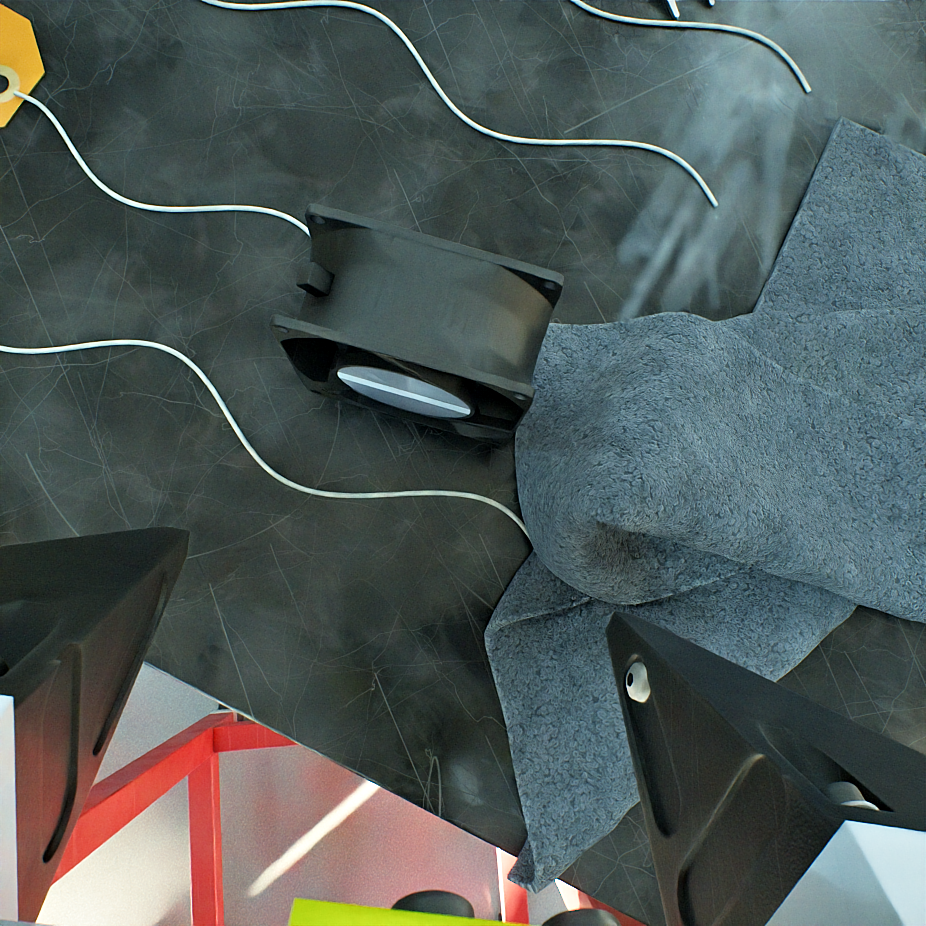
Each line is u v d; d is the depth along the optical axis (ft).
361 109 1.018
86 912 3.850
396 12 1.041
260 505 0.935
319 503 0.939
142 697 4.015
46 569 0.305
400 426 0.958
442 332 0.700
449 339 0.700
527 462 0.924
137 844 3.909
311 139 1.008
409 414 0.952
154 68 1.012
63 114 0.996
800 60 1.061
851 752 0.309
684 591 0.913
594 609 0.915
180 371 0.954
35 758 0.227
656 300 0.999
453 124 1.021
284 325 0.695
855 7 1.078
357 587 0.926
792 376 0.934
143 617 0.350
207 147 0.999
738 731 0.304
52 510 0.922
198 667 0.903
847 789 0.268
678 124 1.038
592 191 1.017
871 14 1.077
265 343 0.965
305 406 0.955
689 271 1.007
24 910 0.248
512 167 1.016
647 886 0.892
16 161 0.984
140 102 1.004
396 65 1.030
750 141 1.039
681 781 0.337
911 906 0.215
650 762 0.373
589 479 0.806
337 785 3.998
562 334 0.969
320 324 0.711
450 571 0.934
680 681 0.356
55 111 0.996
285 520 0.933
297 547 0.929
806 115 1.049
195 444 0.942
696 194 1.024
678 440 0.821
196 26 1.024
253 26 1.028
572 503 0.806
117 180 0.987
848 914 0.229
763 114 1.046
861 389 0.950
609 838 0.898
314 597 0.922
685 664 0.376
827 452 0.922
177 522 0.927
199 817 3.307
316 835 3.957
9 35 1.006
